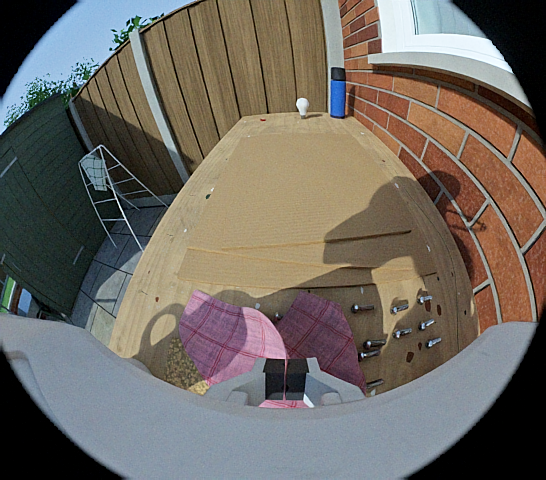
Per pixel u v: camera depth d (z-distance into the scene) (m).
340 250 0.206
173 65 0.685
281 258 0.212
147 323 0.176
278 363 0.060
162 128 1.061
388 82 0.314
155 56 0.598
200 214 0.311
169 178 1.527
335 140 0.422
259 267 0.215
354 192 0.266
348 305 0.170
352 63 0.506
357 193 0.264
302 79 0.768
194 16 0.399
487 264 0.094
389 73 0.289
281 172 0.331
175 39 0.523
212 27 0.488
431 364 0.082
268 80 0.802
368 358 0.122
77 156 1.045
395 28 0.152
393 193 0.273
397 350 0.116
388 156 0.386
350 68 0.550
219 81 0.810
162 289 0.213
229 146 0.524
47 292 0.605
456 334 0.088
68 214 1.033
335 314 0.144
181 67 0.711
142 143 1.190
